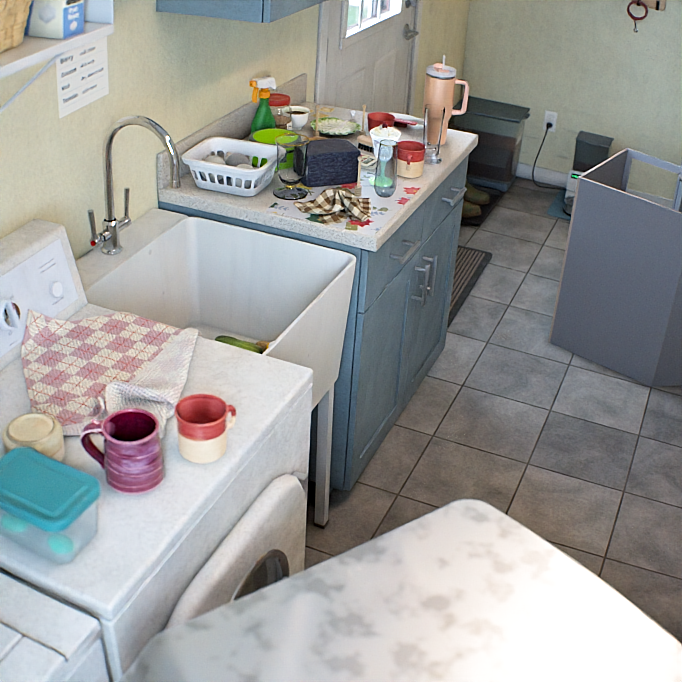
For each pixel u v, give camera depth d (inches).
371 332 100.14
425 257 110.40
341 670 44.33
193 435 59.13
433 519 54.05
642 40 178.01
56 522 49.47
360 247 91.00
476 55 194.23
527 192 196.39
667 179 190.23
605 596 49.26
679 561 105.35
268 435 65.70
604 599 49.06
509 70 192.96
